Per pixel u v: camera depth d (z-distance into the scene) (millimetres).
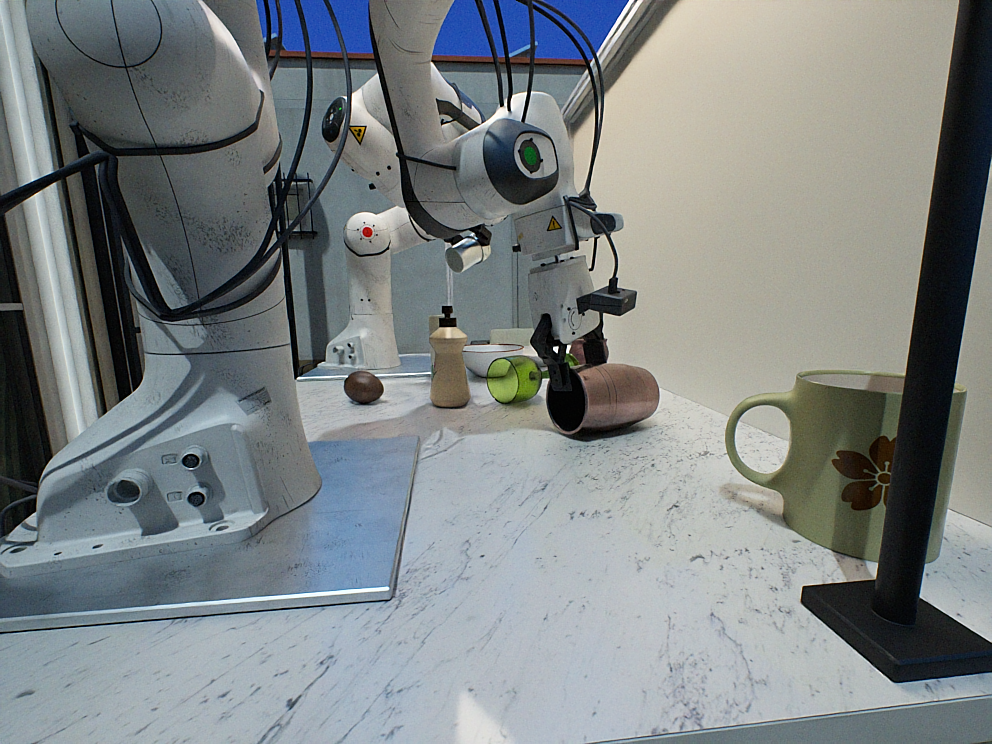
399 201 802
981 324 357
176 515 343
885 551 240
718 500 410
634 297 550
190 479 342
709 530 358
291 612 274
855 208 462
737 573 303
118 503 315
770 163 579
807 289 527
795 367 550
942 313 210
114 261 1780
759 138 597
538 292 566
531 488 443
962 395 291
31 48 1594
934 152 386
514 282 5045
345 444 559
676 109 803
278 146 424
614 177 1102
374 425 674
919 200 400
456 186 481
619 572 307
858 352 465
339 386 982
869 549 312
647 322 950
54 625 262
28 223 1652
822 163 500
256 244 355
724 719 200
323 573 296
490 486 450
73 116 289
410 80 498
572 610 271
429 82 519
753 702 208
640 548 335
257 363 366
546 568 313
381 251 1081
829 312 498
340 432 642
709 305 725
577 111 1330
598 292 547
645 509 395
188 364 342
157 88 259
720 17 670
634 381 597
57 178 260
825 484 326
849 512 316
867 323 454
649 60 898
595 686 218
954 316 209
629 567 312
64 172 261
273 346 379
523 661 233
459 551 336
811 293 522
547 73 4717
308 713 206
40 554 309
